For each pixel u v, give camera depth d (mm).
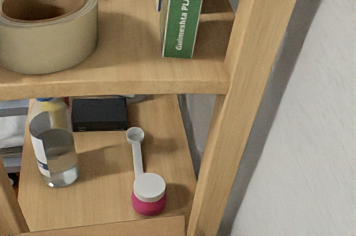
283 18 320
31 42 271
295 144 390
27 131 659
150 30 378
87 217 599
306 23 347
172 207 659
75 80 306
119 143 707
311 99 353
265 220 483
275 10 311
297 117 381
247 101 391
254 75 365
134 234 446
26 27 260
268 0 300
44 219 573
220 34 409
